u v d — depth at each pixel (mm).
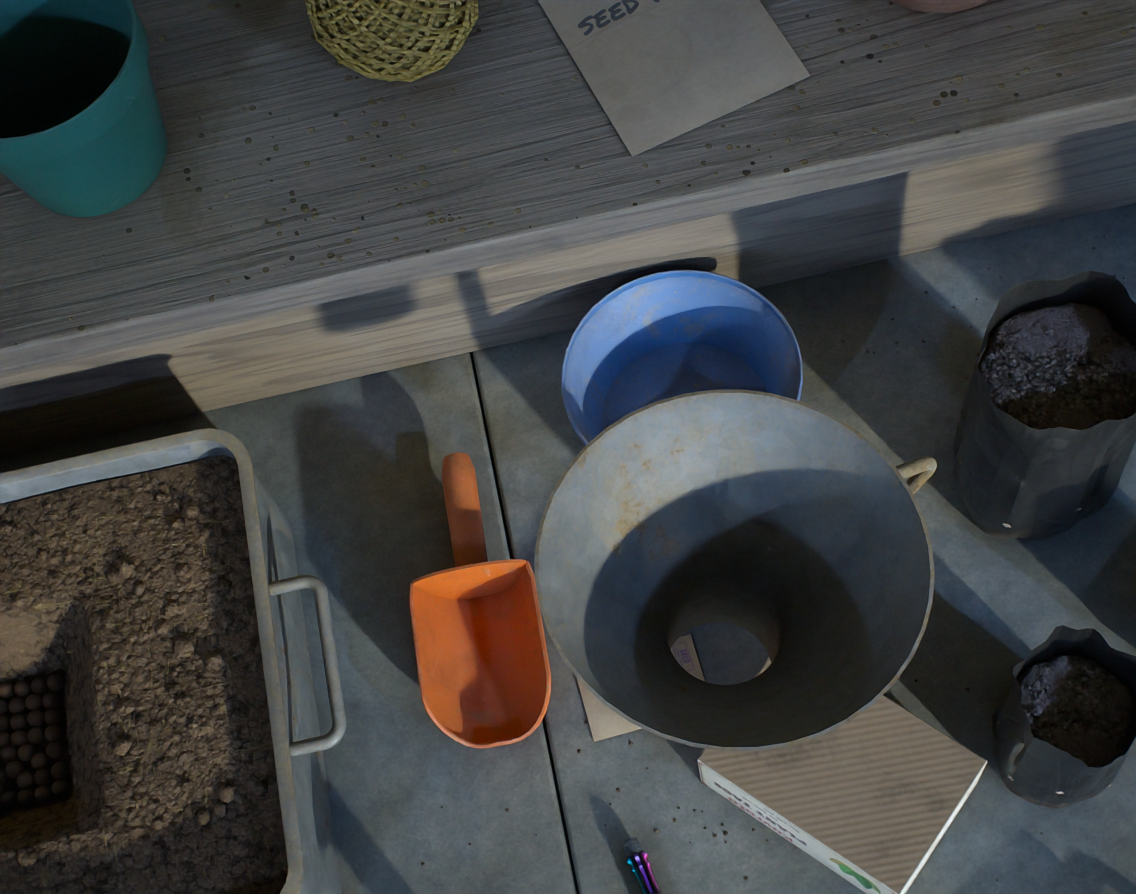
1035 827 1178
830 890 1175
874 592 898
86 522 1224
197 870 1111
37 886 1119
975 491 1218
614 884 1193
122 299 845
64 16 849
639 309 1320
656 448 925
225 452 1229
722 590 993
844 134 840
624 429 911
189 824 1128
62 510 1230
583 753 1234
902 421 1315
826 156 836
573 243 852
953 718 1215
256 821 1122
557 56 878
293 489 1347
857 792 1131
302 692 1227
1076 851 1168
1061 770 1082
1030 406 1122
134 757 1150
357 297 1269
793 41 866
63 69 877
